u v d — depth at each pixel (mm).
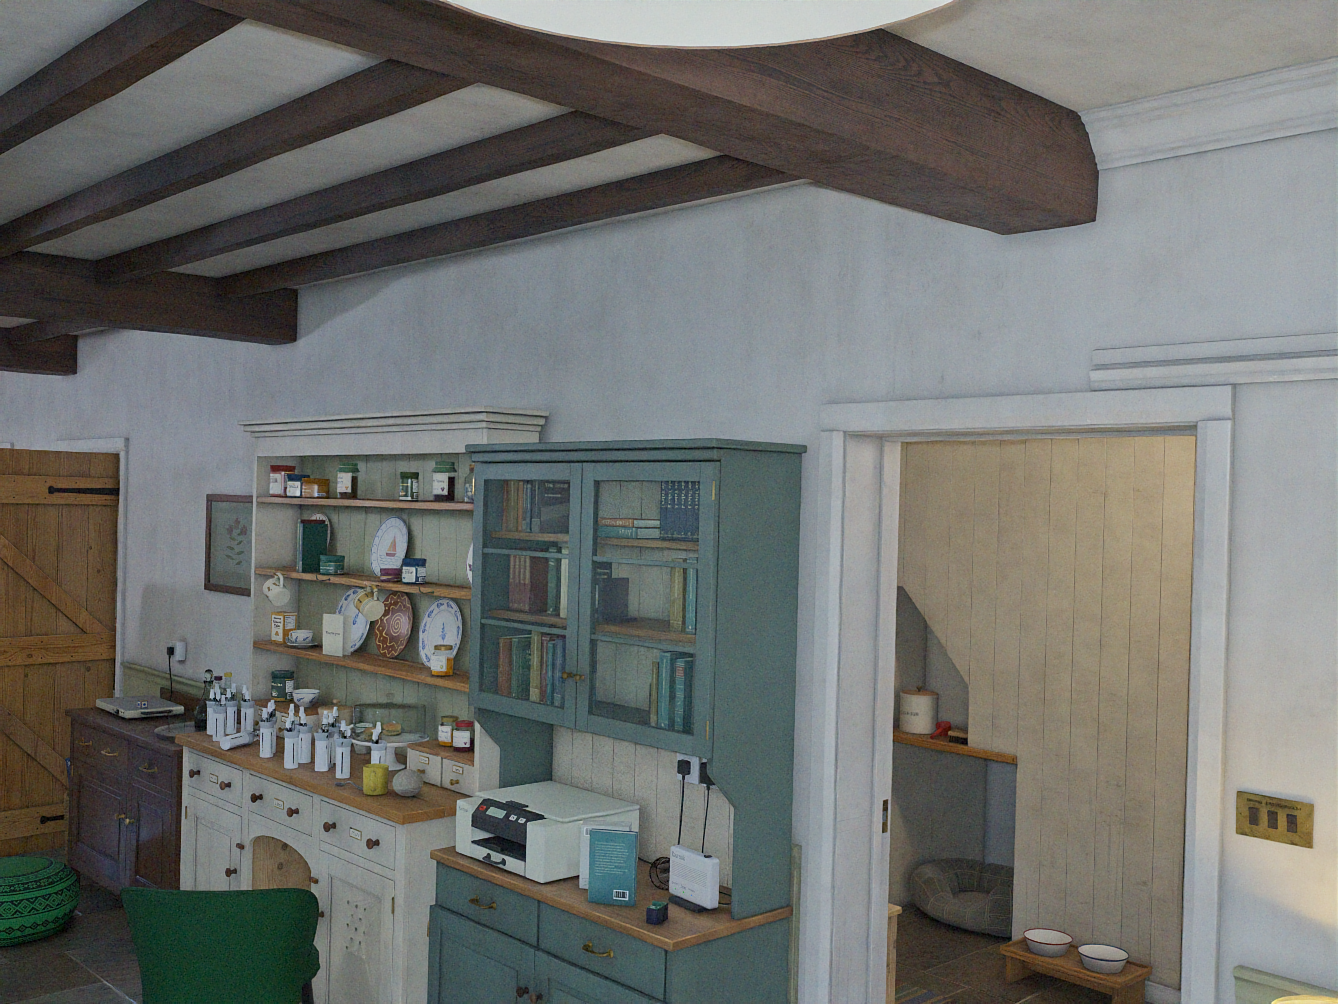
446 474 4309
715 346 3676
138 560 6622
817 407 3403
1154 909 4948
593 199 3536
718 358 3667
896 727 6000
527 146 2973
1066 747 5223
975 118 2510
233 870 4670
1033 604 5340
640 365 3902
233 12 1731
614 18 959
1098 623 5131
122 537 6729
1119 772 5058
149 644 6506
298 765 4502
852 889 3383
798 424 3449
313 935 3710
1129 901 5021
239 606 5795
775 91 2130
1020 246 2976
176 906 3492
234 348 5870
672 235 3810
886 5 911
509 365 4375
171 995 3564
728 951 3244
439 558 4574
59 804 6616
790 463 3362
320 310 5308
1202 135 2652
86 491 6673
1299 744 2517
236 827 4682
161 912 3503
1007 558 5431
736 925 3244
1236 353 2607
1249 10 2191
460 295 4589
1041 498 5321
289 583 5284
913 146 2386
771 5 953
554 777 4094
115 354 6885
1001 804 6457
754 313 3570
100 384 7032
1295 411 2532
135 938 3586
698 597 3208
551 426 4207
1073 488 5218
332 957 4195
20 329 6911
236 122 3012
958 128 2474
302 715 4549
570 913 3381
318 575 4814
